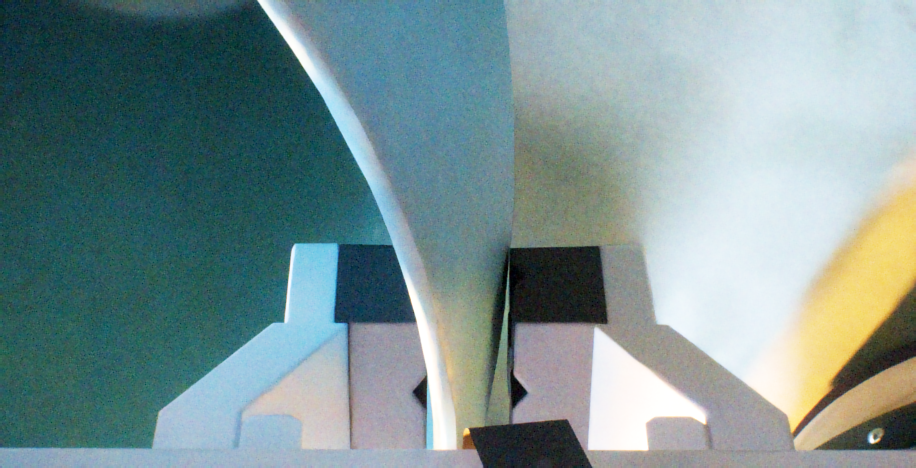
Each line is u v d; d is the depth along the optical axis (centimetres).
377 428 22.9
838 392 35.7
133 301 33.0
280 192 32.4
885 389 34.4
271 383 21.1
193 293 32.6
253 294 32.0
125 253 33.4
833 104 32.4
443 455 19.0
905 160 32.7
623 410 22.1
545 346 22.4
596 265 23.1
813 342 35.6
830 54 31.9
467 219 21.1
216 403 20.8
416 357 22.4
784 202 33.9
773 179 33.7
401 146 19.7
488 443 19.0
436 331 20.4
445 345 20.5
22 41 34.6
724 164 33.8
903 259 33.9
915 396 33.7
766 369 36.3
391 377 22.6
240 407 20.7
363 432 22.9
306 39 18.6
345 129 19.1
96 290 33.3
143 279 33.1
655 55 32.8
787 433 20.5
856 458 19.1
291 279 22.8
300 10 18.6
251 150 33.0
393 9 20.1
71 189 34.0
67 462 18.8
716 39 32.3
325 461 18.9
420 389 22.9
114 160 34.0
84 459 18.9
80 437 32.2
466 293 21.1
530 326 22.3
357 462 18.9
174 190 33.5
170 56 34.1
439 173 20.4
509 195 23.6
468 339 21.2
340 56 19.0
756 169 33.6
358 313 22.3
